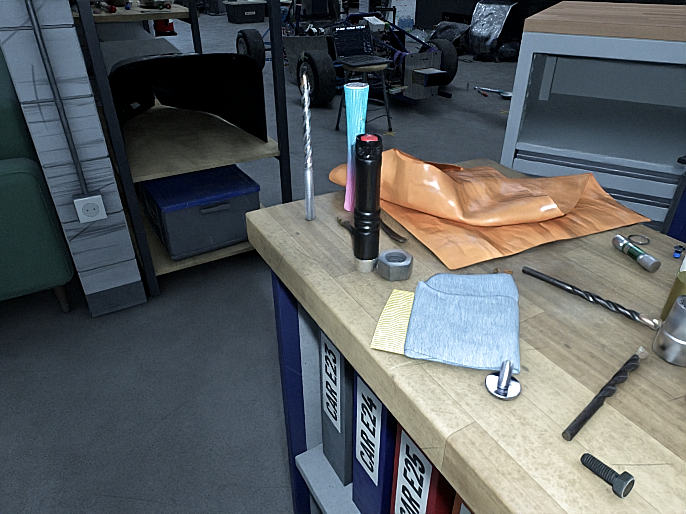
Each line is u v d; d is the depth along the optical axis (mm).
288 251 503
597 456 298
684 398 337
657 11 1480
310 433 780
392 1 9527
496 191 586
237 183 2099
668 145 1434
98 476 1302
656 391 343
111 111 1603
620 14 1402
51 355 1694
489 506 289
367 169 413
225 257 2245
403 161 543
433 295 420
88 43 1487
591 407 321
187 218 1962
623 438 309
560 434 312
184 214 1947
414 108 4432
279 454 1361
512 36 6812
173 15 2577
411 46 7435
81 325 1831
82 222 1649
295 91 4971
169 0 2752
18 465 1330
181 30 8929
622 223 551
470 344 370
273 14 1722
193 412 1485
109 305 1889
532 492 278
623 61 1821
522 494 277
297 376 705
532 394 340
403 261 469
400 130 3876
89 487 1275
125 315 1883
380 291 444
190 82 2465
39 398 1530
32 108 1480
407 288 448
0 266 1653
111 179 1686
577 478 286
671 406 331
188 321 1853
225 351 1713
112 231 1768
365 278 461
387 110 3769
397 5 9408
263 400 1526
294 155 3387
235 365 1655
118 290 1880
